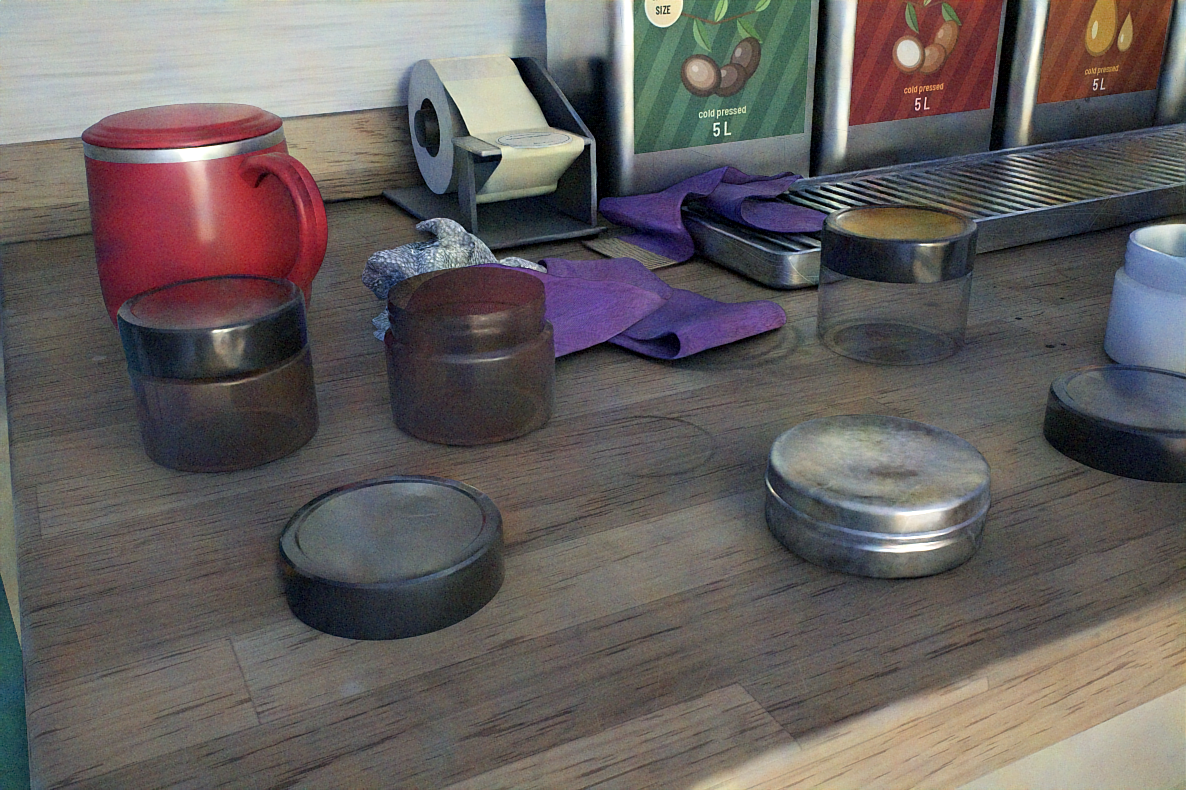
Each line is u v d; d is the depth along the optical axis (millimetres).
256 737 272
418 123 724
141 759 266
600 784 255
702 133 730
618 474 394
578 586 329
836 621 310
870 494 328
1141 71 892
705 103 723
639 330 514
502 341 499
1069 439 397
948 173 737
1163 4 877
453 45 796
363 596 301
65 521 372
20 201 689
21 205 690
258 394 468
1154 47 889
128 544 358
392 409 451
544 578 334
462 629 311
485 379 478
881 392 455
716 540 352
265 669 296
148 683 292
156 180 460
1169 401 399
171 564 346
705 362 490
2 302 592
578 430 428
